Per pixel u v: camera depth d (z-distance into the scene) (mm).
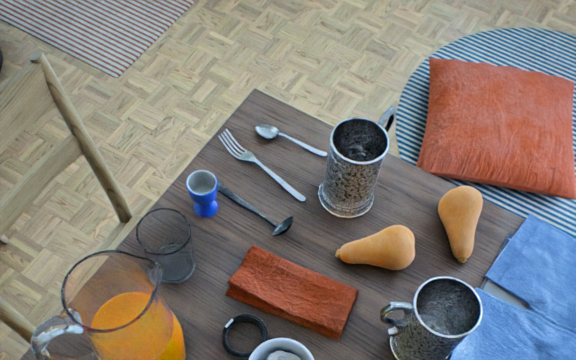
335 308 737
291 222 779
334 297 744
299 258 784
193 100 1889
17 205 899
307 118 889
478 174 1693
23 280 1594
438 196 835
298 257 785
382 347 733
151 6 2060
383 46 2023
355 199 778
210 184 784
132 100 1881
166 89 1906
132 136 1818
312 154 860
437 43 2038
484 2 2137
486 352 729
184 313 744
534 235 807
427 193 837
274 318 745
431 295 676
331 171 747
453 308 683
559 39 2059
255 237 796
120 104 1872
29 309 1558
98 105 1867
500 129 1656
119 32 2001
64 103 873
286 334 737
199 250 784
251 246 774
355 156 797
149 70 1939
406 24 2074
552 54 2026
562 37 2064
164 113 1862
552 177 1663
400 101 1911
